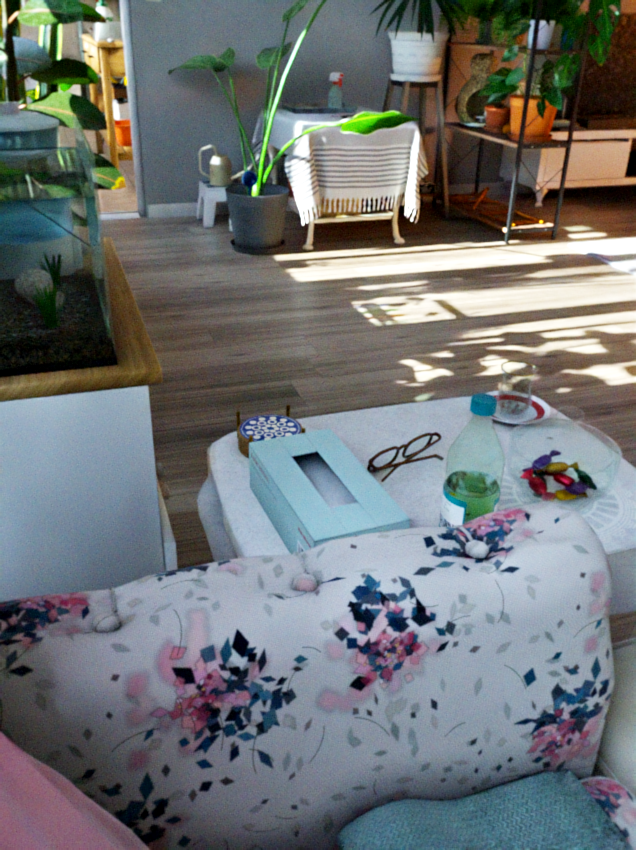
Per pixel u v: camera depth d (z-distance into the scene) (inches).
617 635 60.93
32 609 24.80
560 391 100.32
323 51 173.67
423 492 40.90
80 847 15.06
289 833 26.82
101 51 193.80
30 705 22.63
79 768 23.47
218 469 42.55
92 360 40.34
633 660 37.25
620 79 198.86
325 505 34.81
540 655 28.10
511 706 27.91
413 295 133.13
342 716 25.98
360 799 27.24
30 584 43.93
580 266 150.70
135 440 41.91
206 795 24.73
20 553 42.82
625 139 196.11
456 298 132.21
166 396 96.62
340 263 149.09
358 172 150.71
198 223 174.38
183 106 169.66
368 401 96.57
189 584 25.99
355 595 26.08
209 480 46.57
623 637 60.74
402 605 26.19
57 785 16.78
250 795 25.33
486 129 170.82
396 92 183.01
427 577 26.85
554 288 138.19
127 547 44.86
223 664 24.25
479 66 173.08
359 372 104.27
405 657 26.28
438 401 50.53
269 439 40.01
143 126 168.94
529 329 119.89
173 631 24.25
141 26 160.16
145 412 41.34
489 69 173.03
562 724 29.10
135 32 160.31
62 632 24.57
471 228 175.58
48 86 82.84
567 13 146.33
